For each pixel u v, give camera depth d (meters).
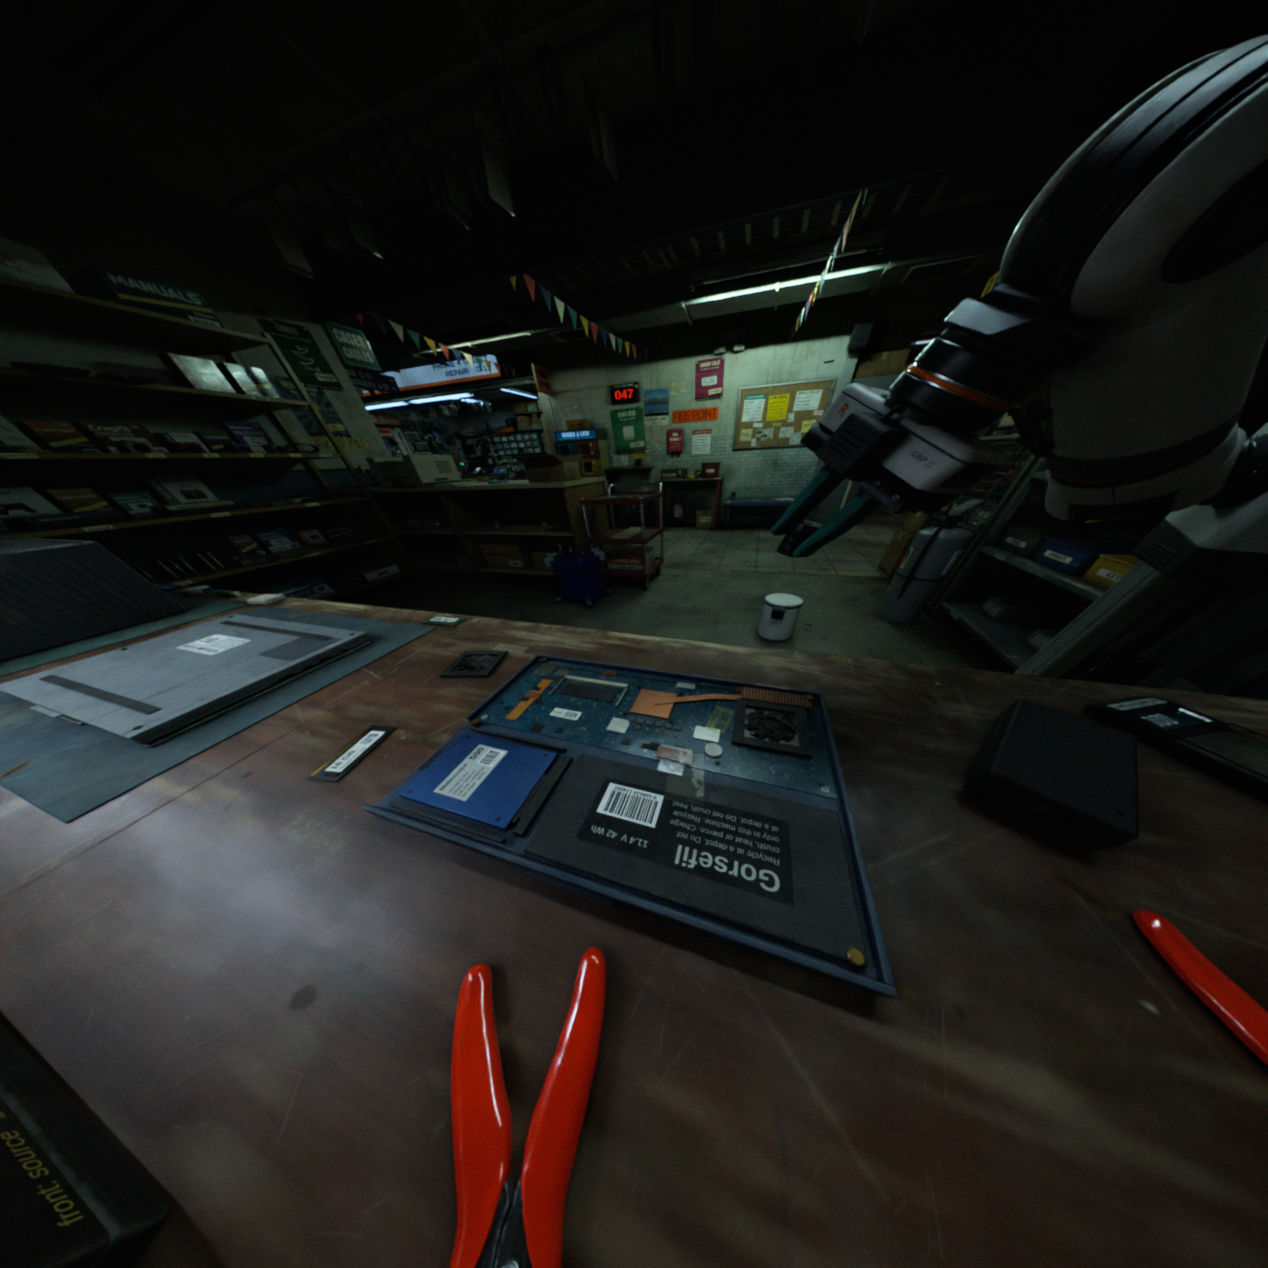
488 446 7.783
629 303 2.609
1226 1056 0.132
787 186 1.347
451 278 1.852
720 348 3.168
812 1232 0.106
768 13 0.796
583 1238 0.107
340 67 1.121
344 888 0.201
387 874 0.206
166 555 1.793
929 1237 0.105
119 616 0.572
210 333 1.603
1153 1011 0.143
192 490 1.786
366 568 2.544
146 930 0.186
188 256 1.704
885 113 1.187
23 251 1.187
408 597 2.425
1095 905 0.177
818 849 0.193
